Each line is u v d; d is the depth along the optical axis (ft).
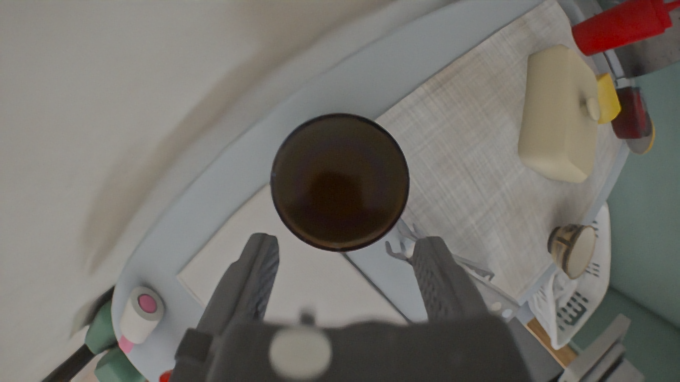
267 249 0.267
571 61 0.411
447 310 0.194
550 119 0.497
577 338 1.646
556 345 1.681
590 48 0.496
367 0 0.709
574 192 0.674
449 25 0.613
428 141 0.663
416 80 0.646
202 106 0.720
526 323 2.632
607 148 0.637
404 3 0.869
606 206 1.417
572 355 1.604
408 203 0.688
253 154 0.683
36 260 0.292
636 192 1.004
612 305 1.425
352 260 0.723
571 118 0.440
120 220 0.848
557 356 1.835
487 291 0.508
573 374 0.394
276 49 0.720
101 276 1.102
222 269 0.720
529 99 0.603
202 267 0.720
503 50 0.609
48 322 0.494
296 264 0.713
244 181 0.694
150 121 0.543
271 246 0.280
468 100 0.642
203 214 0.711
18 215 0.167
